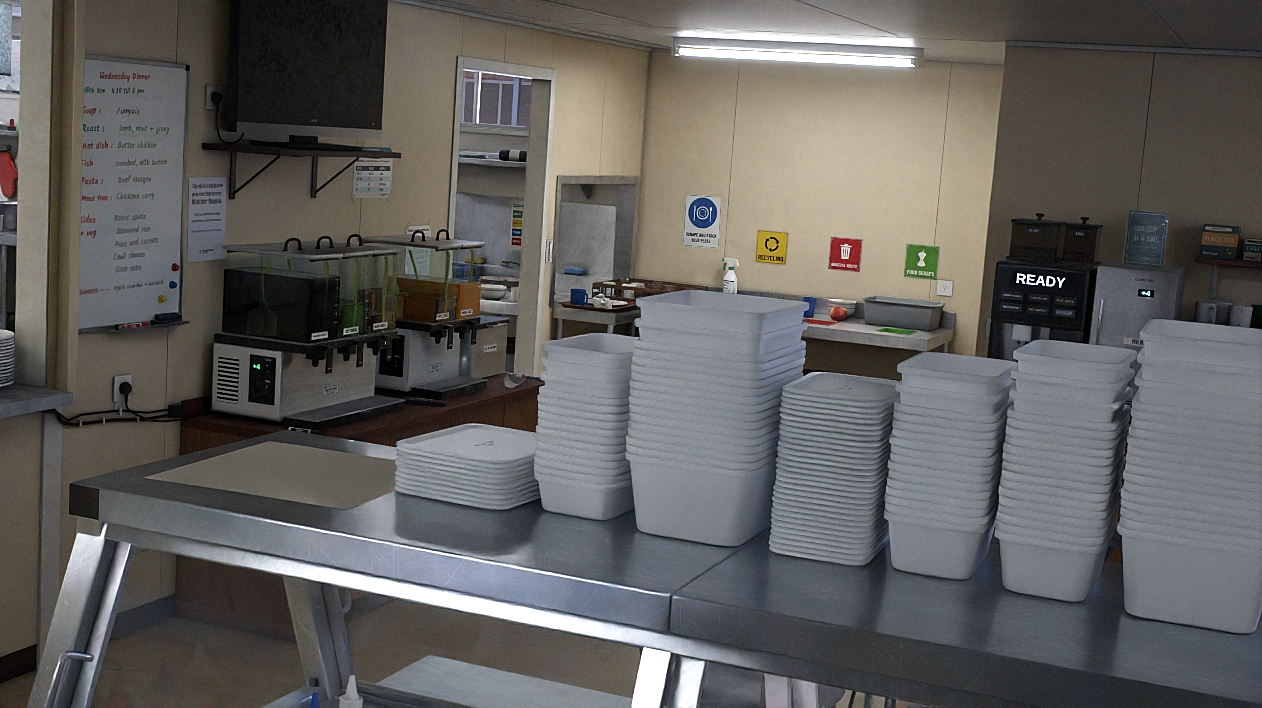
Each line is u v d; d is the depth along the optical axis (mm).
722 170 9154
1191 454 1708
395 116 6785
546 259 8289
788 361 1983
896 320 8565
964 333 8707
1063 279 6202
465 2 6731
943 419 1834
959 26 6166
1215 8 4813
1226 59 6392
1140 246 6303
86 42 5044
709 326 1908
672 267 9330
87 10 5032
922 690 1648
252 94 5621
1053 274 6215
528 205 8222
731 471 1908
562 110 8277
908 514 1861
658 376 1936
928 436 1843
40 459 5071
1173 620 1748
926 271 8751
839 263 8937
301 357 5710
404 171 6905
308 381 5769
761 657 1714
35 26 4908
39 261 4992
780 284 9086
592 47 8526
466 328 6637
